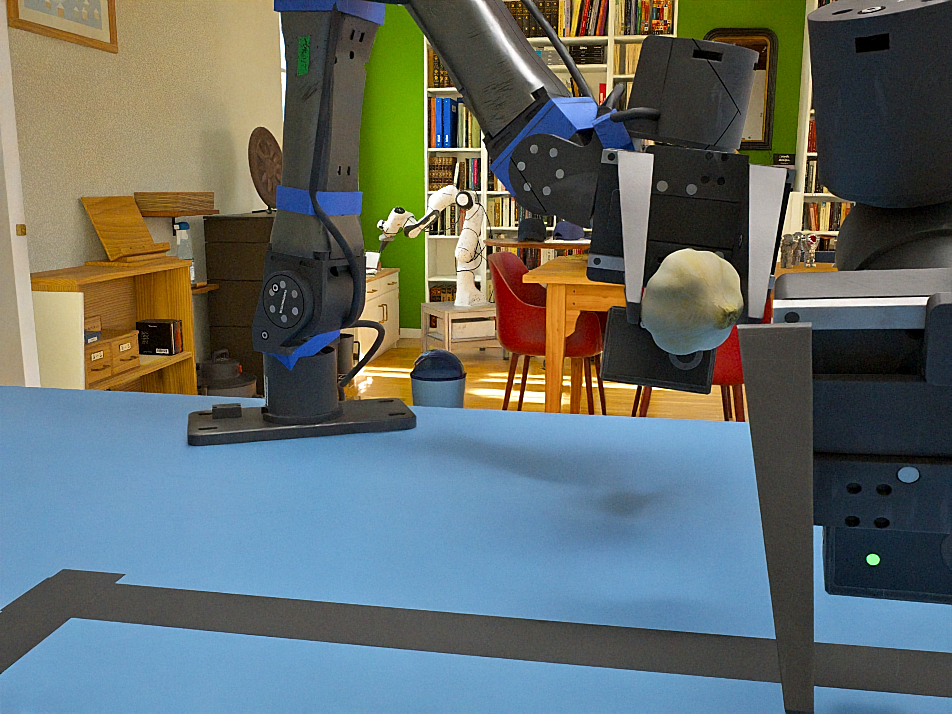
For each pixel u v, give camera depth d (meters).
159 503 0.555
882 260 0.276
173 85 3.582
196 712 0.334
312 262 0.666
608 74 5.367
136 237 3.171
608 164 0.458
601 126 0.521
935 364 0.222
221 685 0.352
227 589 0.437
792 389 0.220
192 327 3.314
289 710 0.336
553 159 0.543
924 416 0.232
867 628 0.400
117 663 0.368
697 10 5.462
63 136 2.899
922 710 0.337
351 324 0.706
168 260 3.191
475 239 5.315
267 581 0.446
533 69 0.560
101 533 0.506
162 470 0.620
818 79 0.286
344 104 0.656
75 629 0.396
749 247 0.402
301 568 0.462
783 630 0.203
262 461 0.641
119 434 0.709
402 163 5.986
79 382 2.607
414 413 0.780
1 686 0.350
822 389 0.238
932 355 0.221
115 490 0.578
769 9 5.386
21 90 2.689
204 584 0.442
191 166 3.757
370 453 0.662
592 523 0.526
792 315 0.238
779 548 0.209
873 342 0.239
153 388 3.383
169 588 0.437
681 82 0.503
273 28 4.545
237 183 4.204
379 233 6.110
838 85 0.277
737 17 5.428
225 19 4.010
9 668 0.363
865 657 0.375
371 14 0.645
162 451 0.664
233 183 4.161
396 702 0.342
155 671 0.362
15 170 1.490
